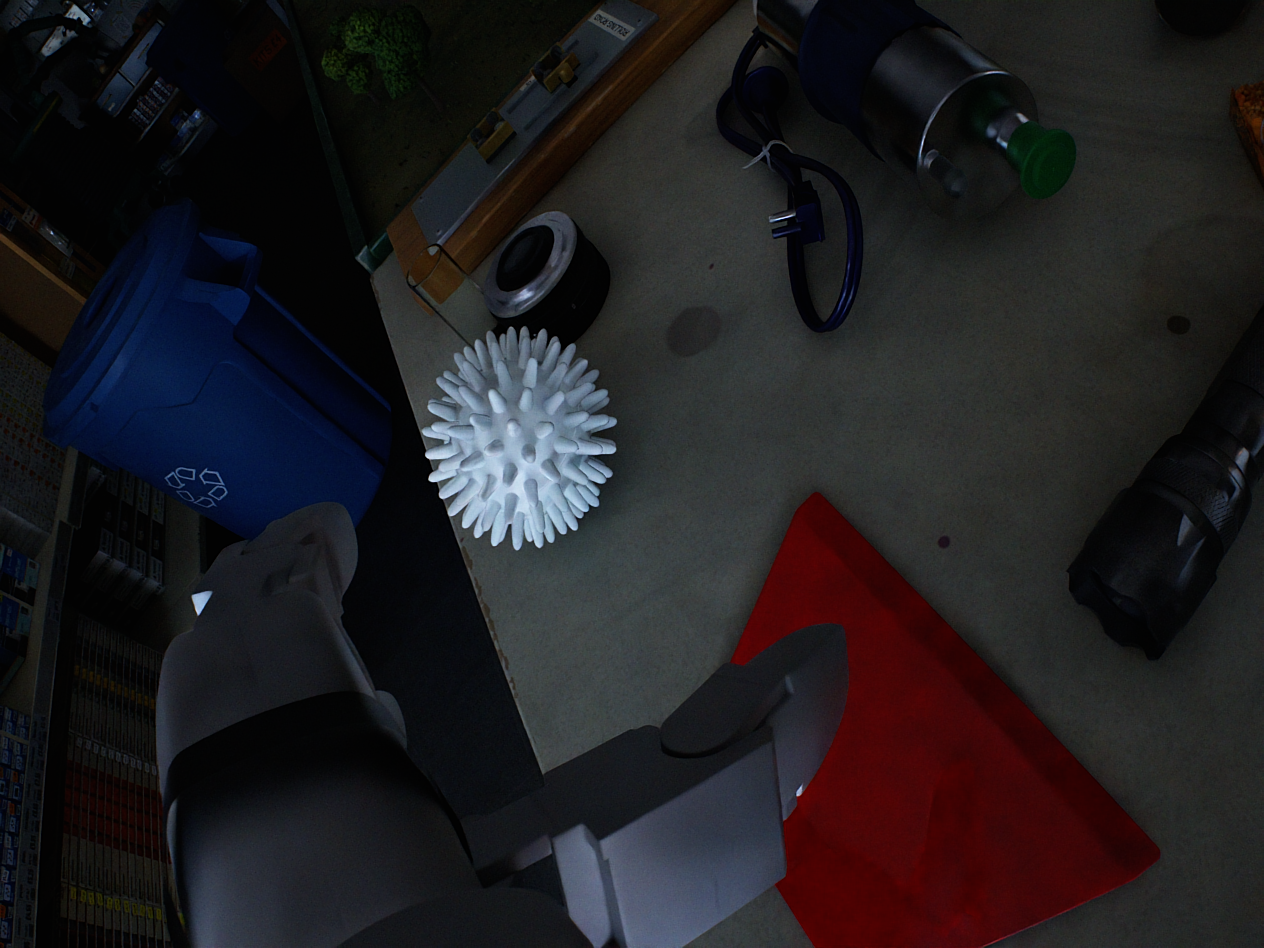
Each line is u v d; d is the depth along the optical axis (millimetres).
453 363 442
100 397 1423
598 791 124
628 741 135
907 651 231
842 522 264
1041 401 244
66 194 4556
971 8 339
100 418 1464
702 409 324
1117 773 188
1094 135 273
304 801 97
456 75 641
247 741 96
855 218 277
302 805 97
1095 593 202
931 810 208
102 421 1470
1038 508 230
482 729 1447
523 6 630
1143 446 219
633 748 133
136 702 1666
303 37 1082
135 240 1627
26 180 5797
